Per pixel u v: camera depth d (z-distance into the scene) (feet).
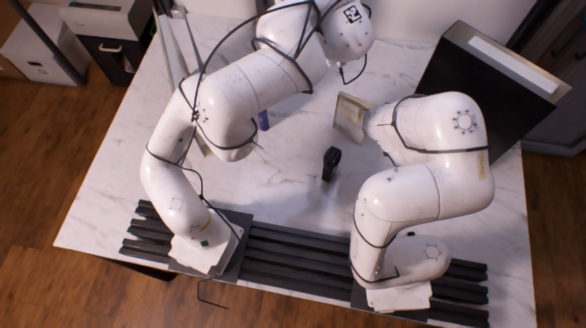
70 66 6.672
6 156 6.474
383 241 1.511
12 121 6.811
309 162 3.355
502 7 3.399
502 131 2.796
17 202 6.071
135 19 5.553
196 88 1.658
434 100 1.451
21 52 6.426
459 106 1.391
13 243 5.757
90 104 6.940
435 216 1.428
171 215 2.046
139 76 3.861
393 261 1.883
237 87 1.489
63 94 7.065
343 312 5.190
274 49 1.554
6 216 5.964
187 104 1.840
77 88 7.122
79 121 6.771
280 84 1.571
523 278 2.853
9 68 6.946
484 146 1.396
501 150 2.935
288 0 1.582
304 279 2.766
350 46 1.693
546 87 2.439
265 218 3.126
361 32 1.675
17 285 5.463
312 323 5.136
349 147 3.415
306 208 3.158
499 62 2.547
